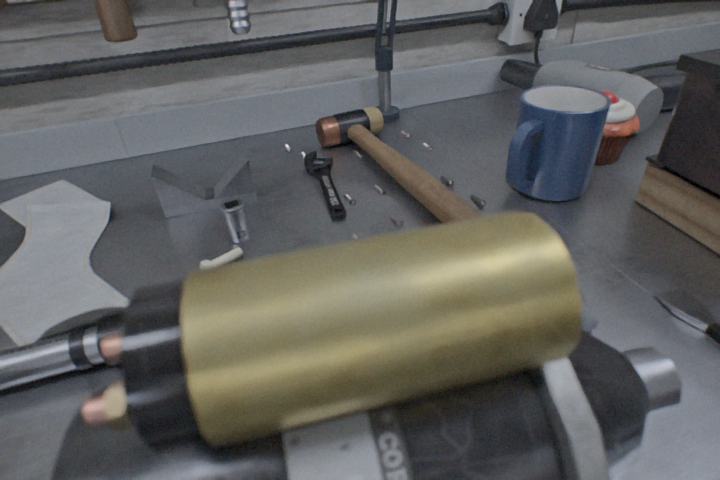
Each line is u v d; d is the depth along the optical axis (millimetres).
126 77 588
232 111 625
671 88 621
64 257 426
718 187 365
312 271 123
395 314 117
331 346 114
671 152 400
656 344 312
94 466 133
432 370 122
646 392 183
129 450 136
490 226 136
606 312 338
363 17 650
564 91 473
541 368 147
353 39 641
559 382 145
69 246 441
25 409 294
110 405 115
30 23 524
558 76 619
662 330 322
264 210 482
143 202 509
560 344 129
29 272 410
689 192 399
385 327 117
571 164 438
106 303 371
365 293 119
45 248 440
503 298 122
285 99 641
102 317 321
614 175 506
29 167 575
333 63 669
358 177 532
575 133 420
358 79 663
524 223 137
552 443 143
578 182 453
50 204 462
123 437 139
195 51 580
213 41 600
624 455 167
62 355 300
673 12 832
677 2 804
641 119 559
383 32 615
